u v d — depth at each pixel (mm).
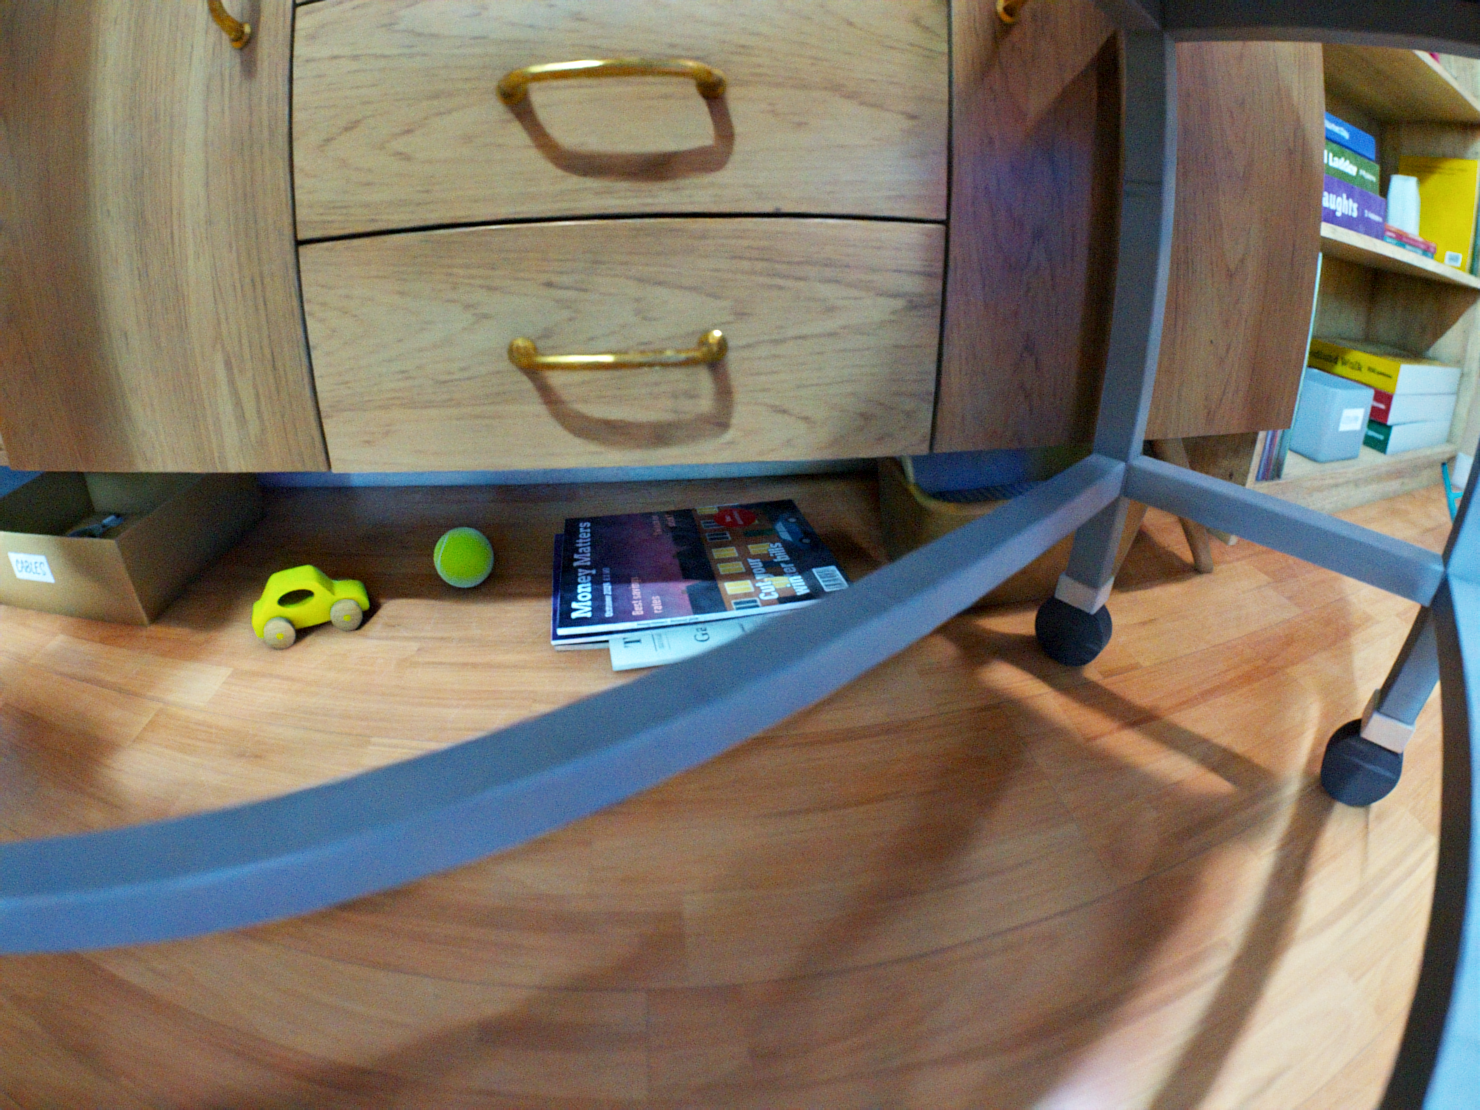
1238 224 414
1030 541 324
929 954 249
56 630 413
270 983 188
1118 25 324
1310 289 442
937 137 375
